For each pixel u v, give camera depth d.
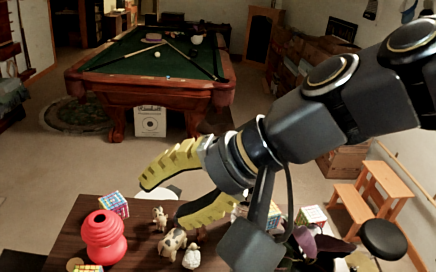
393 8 2.039
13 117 2.579
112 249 0.600
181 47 3.111
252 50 5.546
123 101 2.271
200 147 0.207
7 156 2.171
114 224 0.574
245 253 0.117
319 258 0.582
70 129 2.670
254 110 3.575
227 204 0.227
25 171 2.046
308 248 0.488
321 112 0.161
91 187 2.009
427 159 1.656
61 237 0.665
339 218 1.999
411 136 1.832
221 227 0.771
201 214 0.241
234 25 5.557
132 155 2.432
